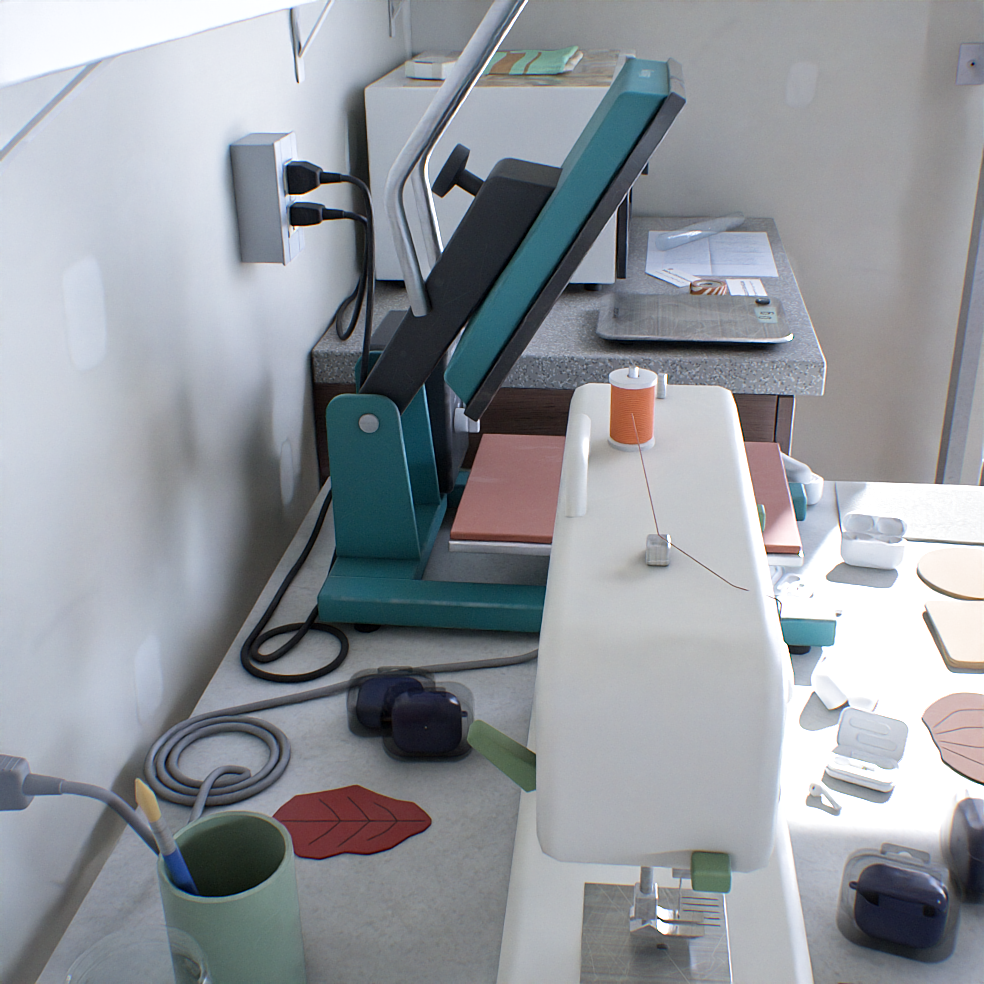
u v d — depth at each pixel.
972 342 1.974
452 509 1.341
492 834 0.869
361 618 1.100
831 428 2.163
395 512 1.139
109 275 0.897
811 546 1.248
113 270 0.903
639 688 0.557
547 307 0.985
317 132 1.442
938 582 1.170
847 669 1.004
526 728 0.980
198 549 1.099
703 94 1.958
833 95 1.934
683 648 0.563
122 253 0.918
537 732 0.578
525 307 0.993
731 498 0.696
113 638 0.926
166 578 1.027
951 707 0.991
